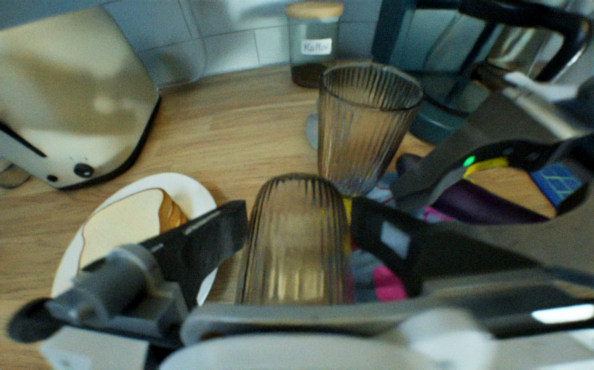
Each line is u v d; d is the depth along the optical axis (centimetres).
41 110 15.8
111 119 22.8
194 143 28.8
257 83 39.4
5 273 17.4
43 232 20.7
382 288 15.5
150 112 32.8
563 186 19.5
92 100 20.0
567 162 7.4
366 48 43.3
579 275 5.3
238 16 35.6
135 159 28.0
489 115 8.0
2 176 24.5
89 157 21.5
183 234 7.7
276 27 38.3
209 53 41.0
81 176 21.9
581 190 5.3
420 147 25.4
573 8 35.0
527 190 19.9
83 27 19.4
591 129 5.5
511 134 7.1
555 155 6.7
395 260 8.0
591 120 6.3
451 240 6.1
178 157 27.2
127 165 26.0
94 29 21.1
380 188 21.7
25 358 12.7
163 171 25.8
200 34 34.9
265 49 42.1
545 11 13.3
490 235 6.2
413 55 29.1
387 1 26.8
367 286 15.7
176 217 18.1
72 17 18.2
